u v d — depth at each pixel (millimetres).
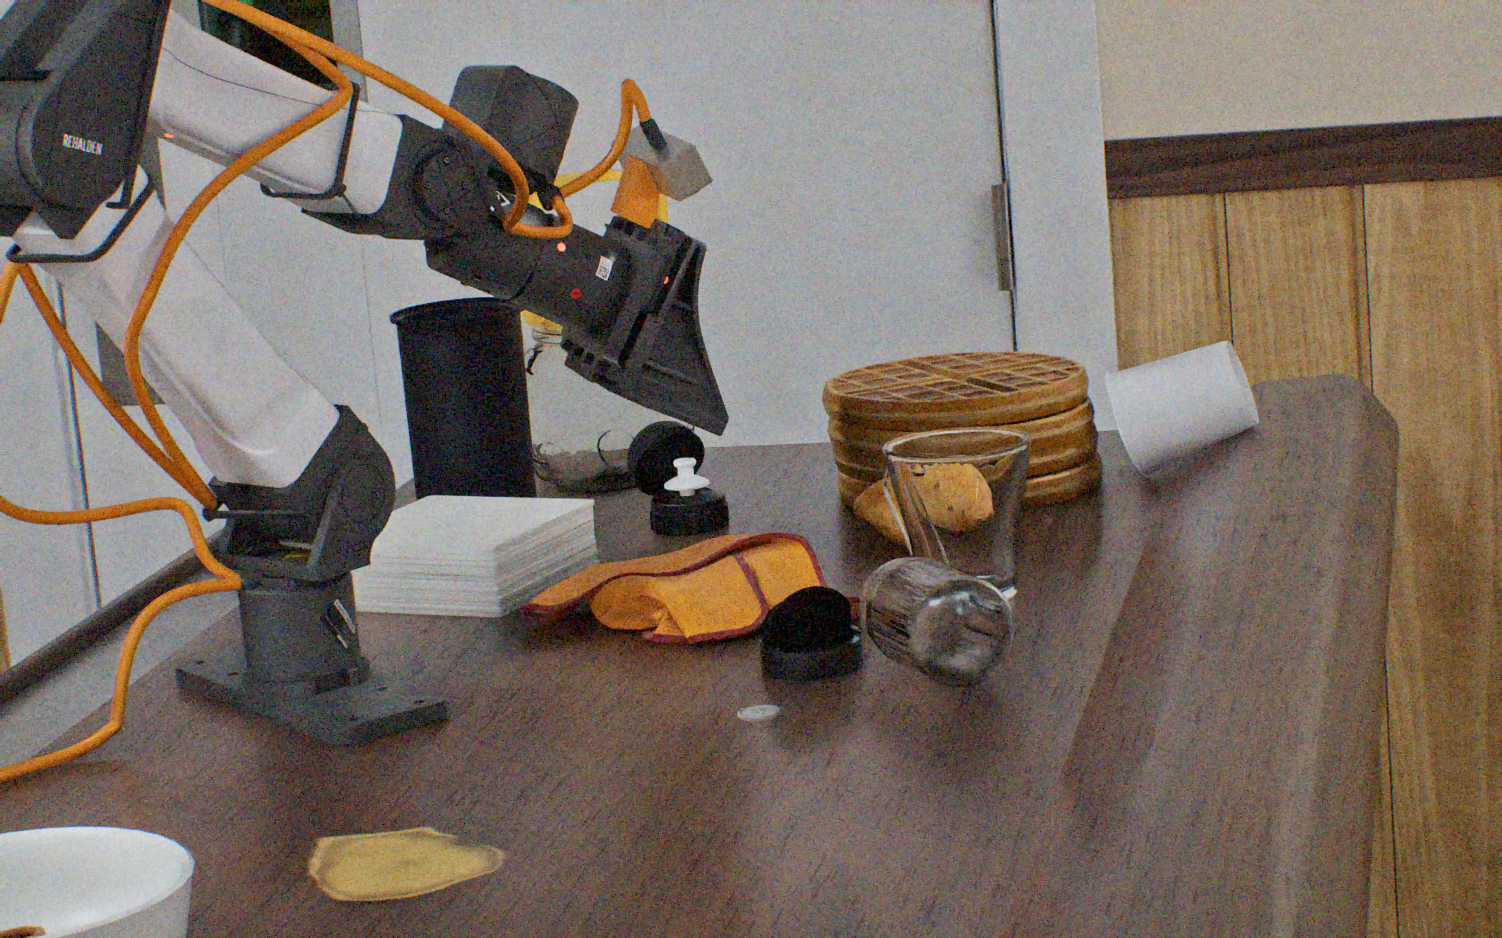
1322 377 2315
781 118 3493
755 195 3516
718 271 3541
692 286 1924
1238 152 3387
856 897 1429
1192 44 3388
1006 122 3423
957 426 2127
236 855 1561
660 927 1412
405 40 3559
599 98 3528
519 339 2167
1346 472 2036
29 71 1678
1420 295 3393
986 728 1661
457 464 2153
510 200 1891
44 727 1925
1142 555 1969
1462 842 3503
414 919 1450
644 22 3501
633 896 1455
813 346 3537
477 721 1754
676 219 3539
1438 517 3437
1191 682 1600
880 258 3502
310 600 1785
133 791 1680
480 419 2148
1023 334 3466
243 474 1778
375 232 1850
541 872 1498
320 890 1500
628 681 1807
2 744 1896
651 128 1905
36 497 3734
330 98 1777
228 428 1746
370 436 1803
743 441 3575
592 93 3529
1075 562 1986
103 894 1410
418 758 1695
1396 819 3513
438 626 1965
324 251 3627
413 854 1538
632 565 1979
